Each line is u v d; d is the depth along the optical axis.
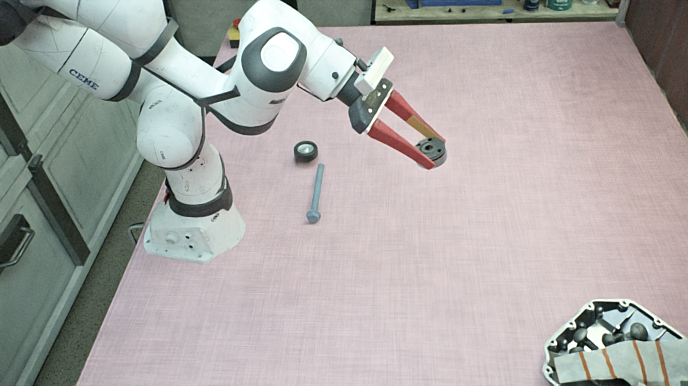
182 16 2.951
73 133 2.115
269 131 1.551
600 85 1.625
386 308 1.125
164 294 1.178
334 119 1.575
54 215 1.956
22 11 0.792
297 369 1.041
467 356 1.043
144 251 1.265
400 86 1.673
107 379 1.047
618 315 1.057
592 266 1.173
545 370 0.987
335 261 1.217
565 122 1.513
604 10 2.527
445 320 1.099
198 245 1.232
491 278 1.164
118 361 1.072
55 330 1.968
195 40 3.043
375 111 0.927
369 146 1.484
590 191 1.327
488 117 1.546
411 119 0.983
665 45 1.588
